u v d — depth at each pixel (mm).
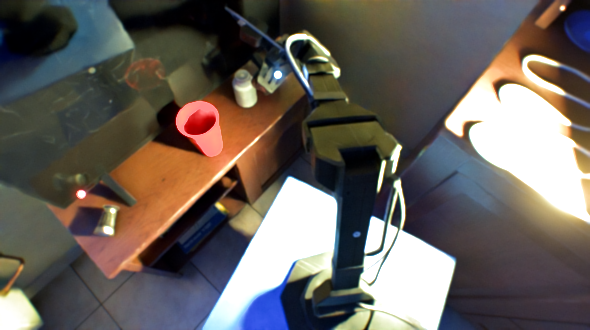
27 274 1078
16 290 1031
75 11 447
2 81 433
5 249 933
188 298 1168
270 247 683
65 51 472
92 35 488
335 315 556
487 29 799
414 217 822
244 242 1257
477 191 582
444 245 812
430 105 1113
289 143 1110
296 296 635
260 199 1334
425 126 1206
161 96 691
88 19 468
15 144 504
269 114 854
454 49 900
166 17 571
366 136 361
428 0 852
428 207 739
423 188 690
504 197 537
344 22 1119
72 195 674
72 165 622
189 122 737
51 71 475
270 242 687
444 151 559
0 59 414
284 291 638
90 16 468
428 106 1123
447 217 708
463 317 1158
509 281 717
